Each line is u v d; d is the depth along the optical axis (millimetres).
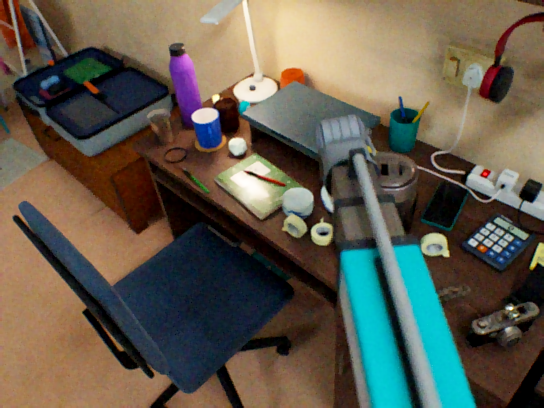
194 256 1511
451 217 1123
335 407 1479
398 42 1240
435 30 1143
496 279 999
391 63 1294
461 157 1299
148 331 1338
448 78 1159
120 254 2170
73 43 2938
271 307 1359
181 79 1389
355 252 548
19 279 2122
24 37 2742
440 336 464
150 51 2263
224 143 1430
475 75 1073
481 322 853
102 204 2426
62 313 1967
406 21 1188
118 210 2224
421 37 1182
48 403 1688
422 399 398
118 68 2322
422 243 1041
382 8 1217
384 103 1391
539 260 1007
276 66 1652
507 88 934
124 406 1657
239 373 1705
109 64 2504
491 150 1217
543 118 1065
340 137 745
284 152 1376
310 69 1537
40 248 1003
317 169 1308
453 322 939
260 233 1161
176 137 1483
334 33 1380
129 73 2330
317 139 764
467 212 1141
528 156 1148
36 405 1686
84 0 2478
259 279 1420
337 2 1310
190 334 1311
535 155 1132
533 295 924
